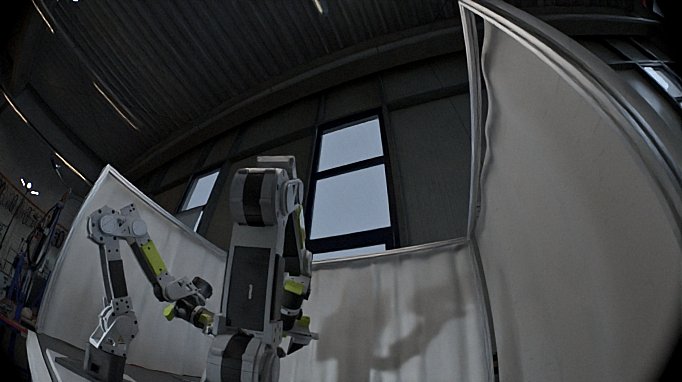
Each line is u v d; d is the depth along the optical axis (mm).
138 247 483
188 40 4297
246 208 306
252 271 295
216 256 1222
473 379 697
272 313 275
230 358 224
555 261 299
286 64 4812
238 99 5346
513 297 486
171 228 1002
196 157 5563
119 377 315
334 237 2486
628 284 118
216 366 215
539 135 277
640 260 109
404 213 2397
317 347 989
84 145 6393
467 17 341
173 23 3899
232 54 4565
